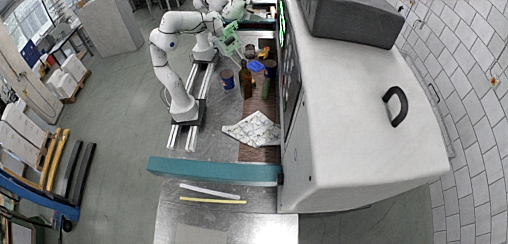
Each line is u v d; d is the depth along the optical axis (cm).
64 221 119.6
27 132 139.2
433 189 140.9
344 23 37.0
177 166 64.7
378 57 39.3
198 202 78.6
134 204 156.8
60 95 220.2
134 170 176.6
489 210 45.8
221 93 111.3
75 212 133.0
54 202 103.3
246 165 64.7
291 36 45.9
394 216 141.3
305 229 146.0
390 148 26.5
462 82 101.4
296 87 39.6
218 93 111.4
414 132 27.8
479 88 76.7
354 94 32.7
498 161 48.6
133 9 420.1
